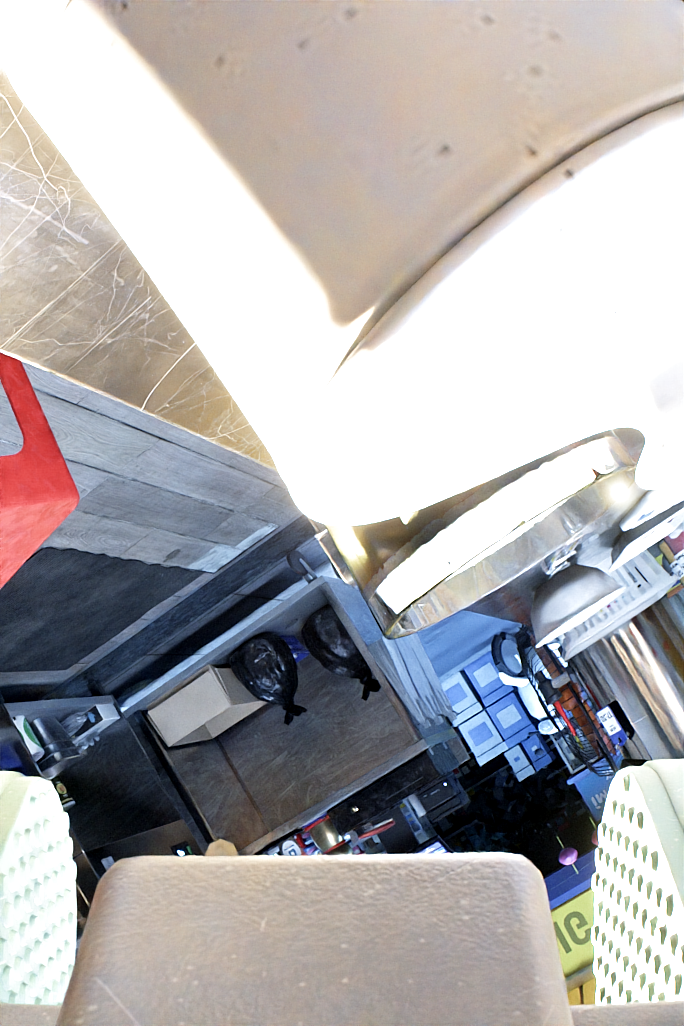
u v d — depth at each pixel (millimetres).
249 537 3652
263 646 4138
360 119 131
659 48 115
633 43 115
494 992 66
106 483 2652
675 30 117
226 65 142
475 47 121
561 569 1330
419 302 132
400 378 144
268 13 135
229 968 72
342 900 76
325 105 134
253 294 155
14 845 143
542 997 65
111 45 156
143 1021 69
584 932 5135
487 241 124
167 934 76
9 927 141
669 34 116
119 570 3262
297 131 138
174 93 150
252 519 3479
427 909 74
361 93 130
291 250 145
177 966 73
